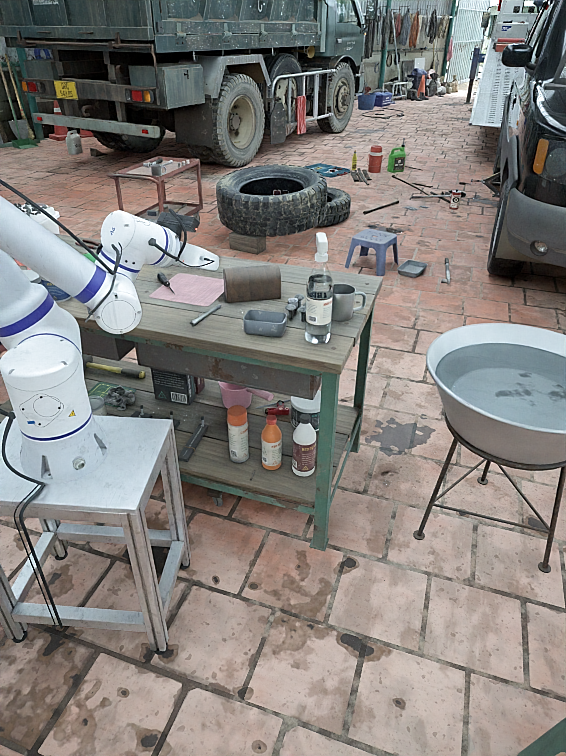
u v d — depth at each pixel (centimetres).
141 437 136.1
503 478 206.3
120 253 119.2
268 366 145.5
